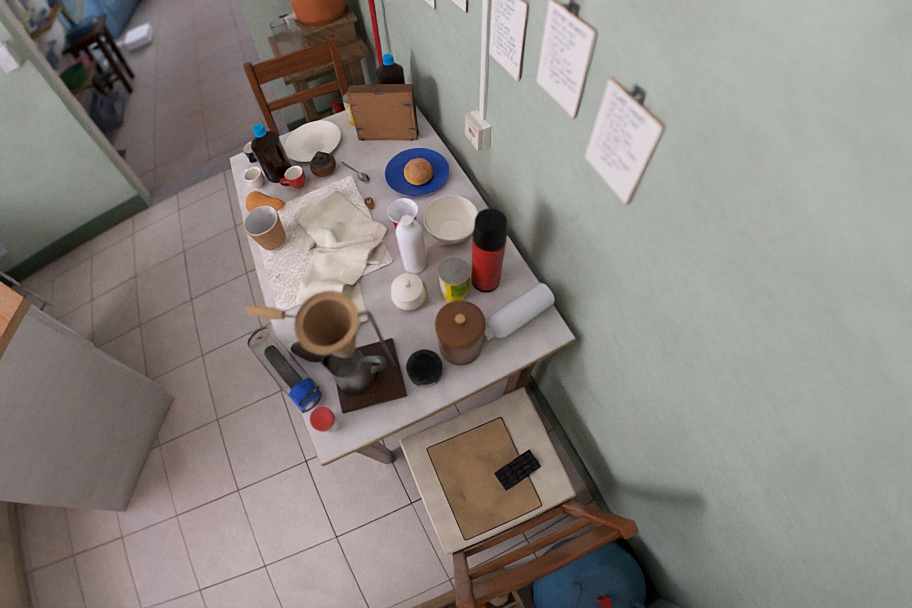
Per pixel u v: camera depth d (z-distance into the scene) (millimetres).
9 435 925
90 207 2007
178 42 3181
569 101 694
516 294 1115
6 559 1201
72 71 2248
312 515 1528
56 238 2003
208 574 1393
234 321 1911
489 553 1468
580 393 1252
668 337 729
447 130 1361
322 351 696
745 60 371
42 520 1417
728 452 667
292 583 1400
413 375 989
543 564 754
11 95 1303
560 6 592
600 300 916
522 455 1211
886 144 270
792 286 436
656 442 915
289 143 1368
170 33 3289
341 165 1331
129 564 1378
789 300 447
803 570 540
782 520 570
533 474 1194
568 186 841
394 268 1154
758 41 345
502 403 1293
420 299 1056
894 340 323
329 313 777
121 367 1387
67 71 2219
